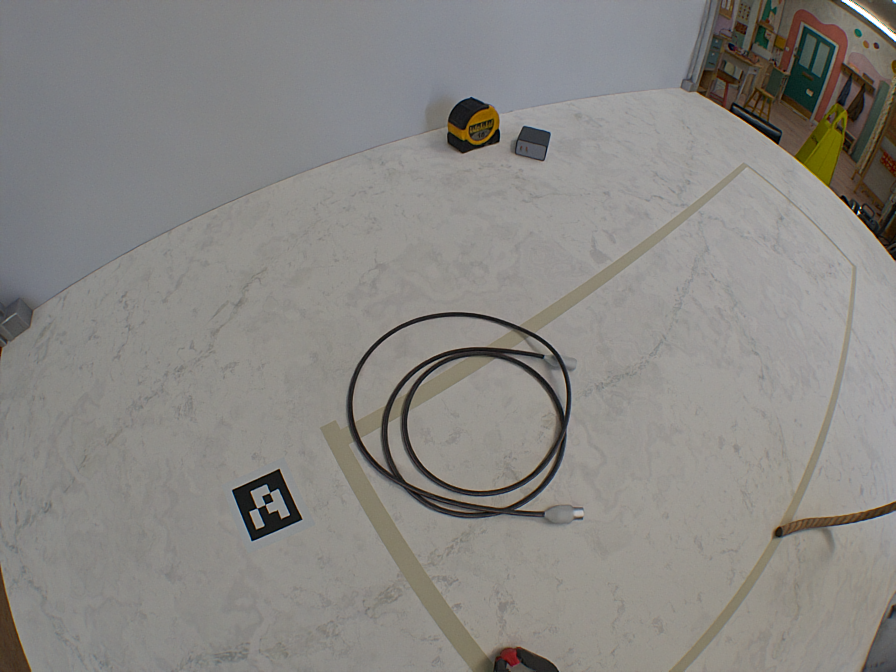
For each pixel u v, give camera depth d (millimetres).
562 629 169
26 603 126
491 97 586
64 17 187
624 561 194
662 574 180
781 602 119
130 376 306
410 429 277
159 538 211
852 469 167
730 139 645
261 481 250
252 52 352
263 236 426
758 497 196
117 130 318
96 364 314
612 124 617
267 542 219
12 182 256
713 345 303
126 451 256
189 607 178
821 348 276
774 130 1248
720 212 445
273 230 432
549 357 302
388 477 247
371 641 174
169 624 164
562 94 663
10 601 117
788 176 562
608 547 204
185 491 240
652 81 783
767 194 494
